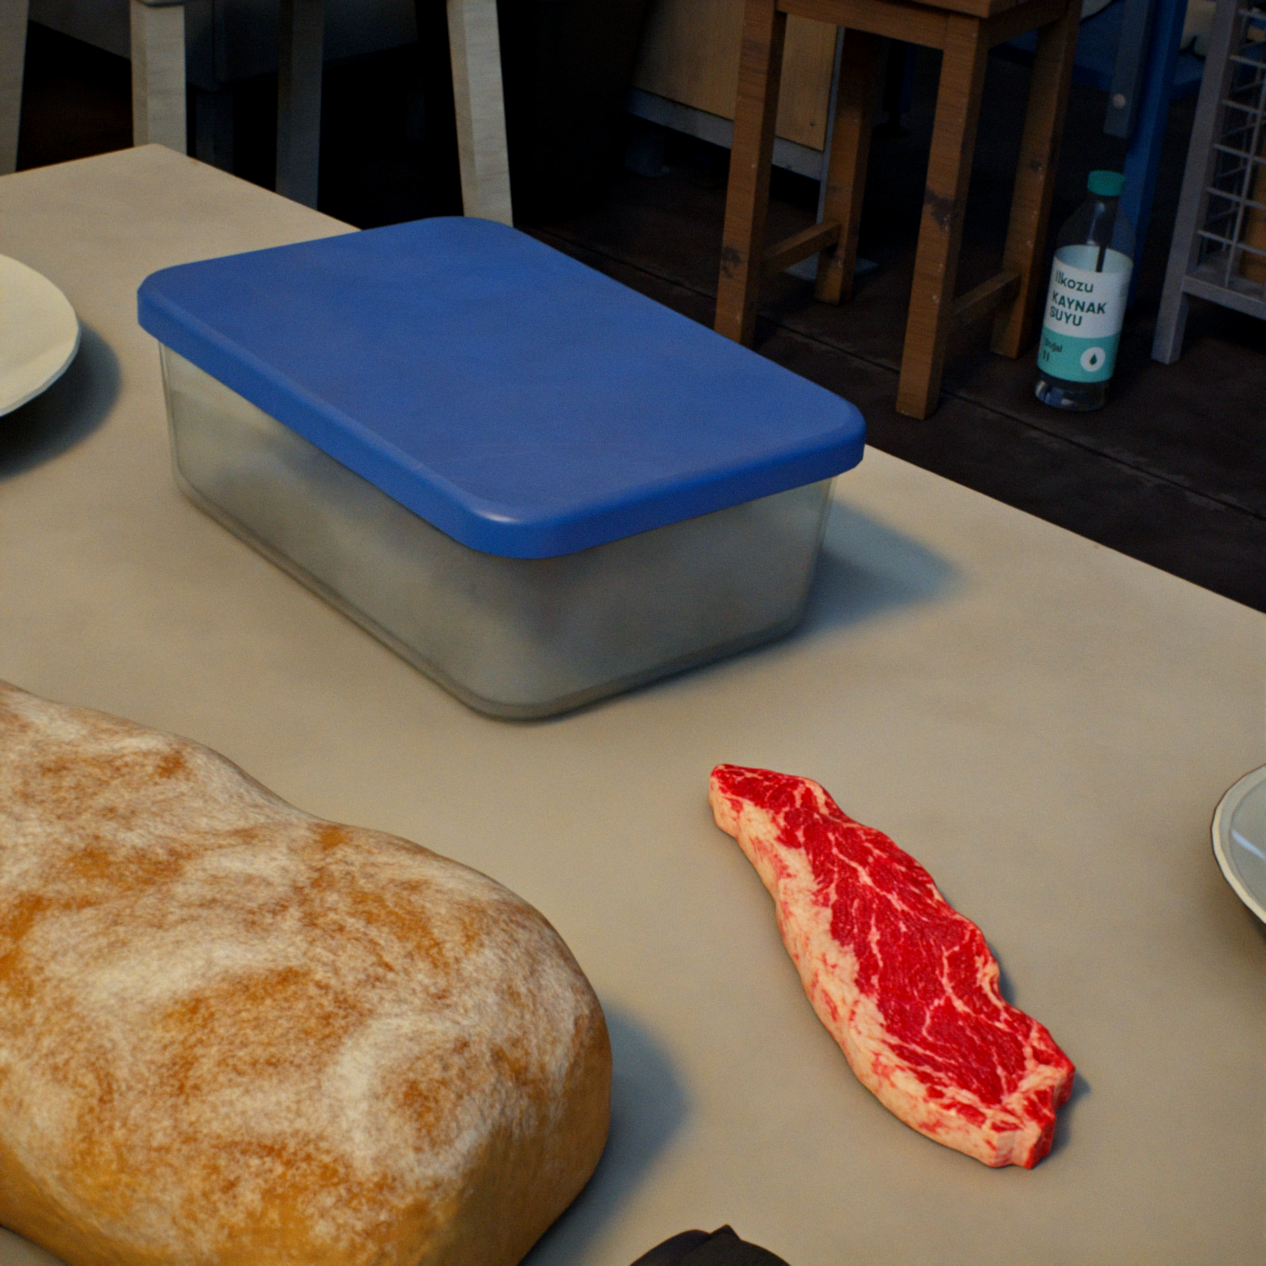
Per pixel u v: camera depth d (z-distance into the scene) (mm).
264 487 746
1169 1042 541
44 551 699
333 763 613
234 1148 423
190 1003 443
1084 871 597
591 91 3117
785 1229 479
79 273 886
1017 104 3824
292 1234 417
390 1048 435
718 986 546
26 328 800
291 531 722
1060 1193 495
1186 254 2860
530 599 696
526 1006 457
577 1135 466
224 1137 424
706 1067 521
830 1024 532
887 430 2690
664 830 599
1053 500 2566
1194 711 670
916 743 644
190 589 686
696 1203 484
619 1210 480
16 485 734
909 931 551
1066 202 3424
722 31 3125
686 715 647
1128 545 2486
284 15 2916
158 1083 432
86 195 957
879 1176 495
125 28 3194
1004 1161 498
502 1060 446
